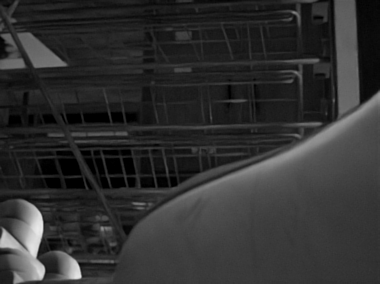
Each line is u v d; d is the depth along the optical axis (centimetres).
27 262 15.8
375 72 284.3
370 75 284.2
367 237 8.2
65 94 486.5
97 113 532.7
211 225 9.3
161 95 285.0
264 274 8.8
